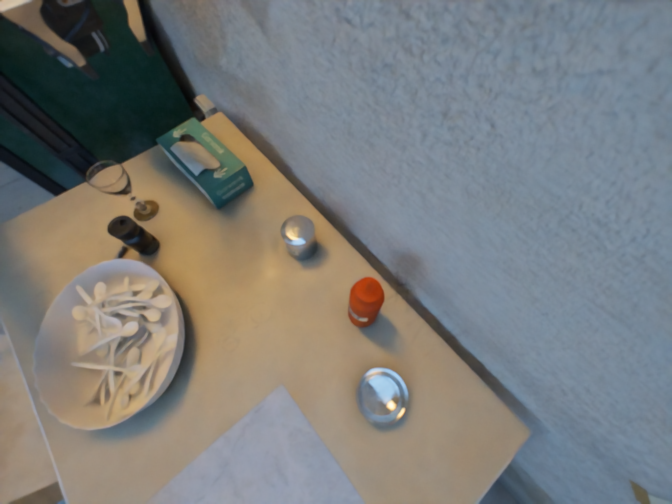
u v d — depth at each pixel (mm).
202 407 553
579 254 276
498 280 391
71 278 667
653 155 195
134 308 627
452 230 403
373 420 516
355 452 520
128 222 610
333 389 563
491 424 535
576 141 222
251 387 566
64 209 745
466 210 358
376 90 354
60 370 557
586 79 197
